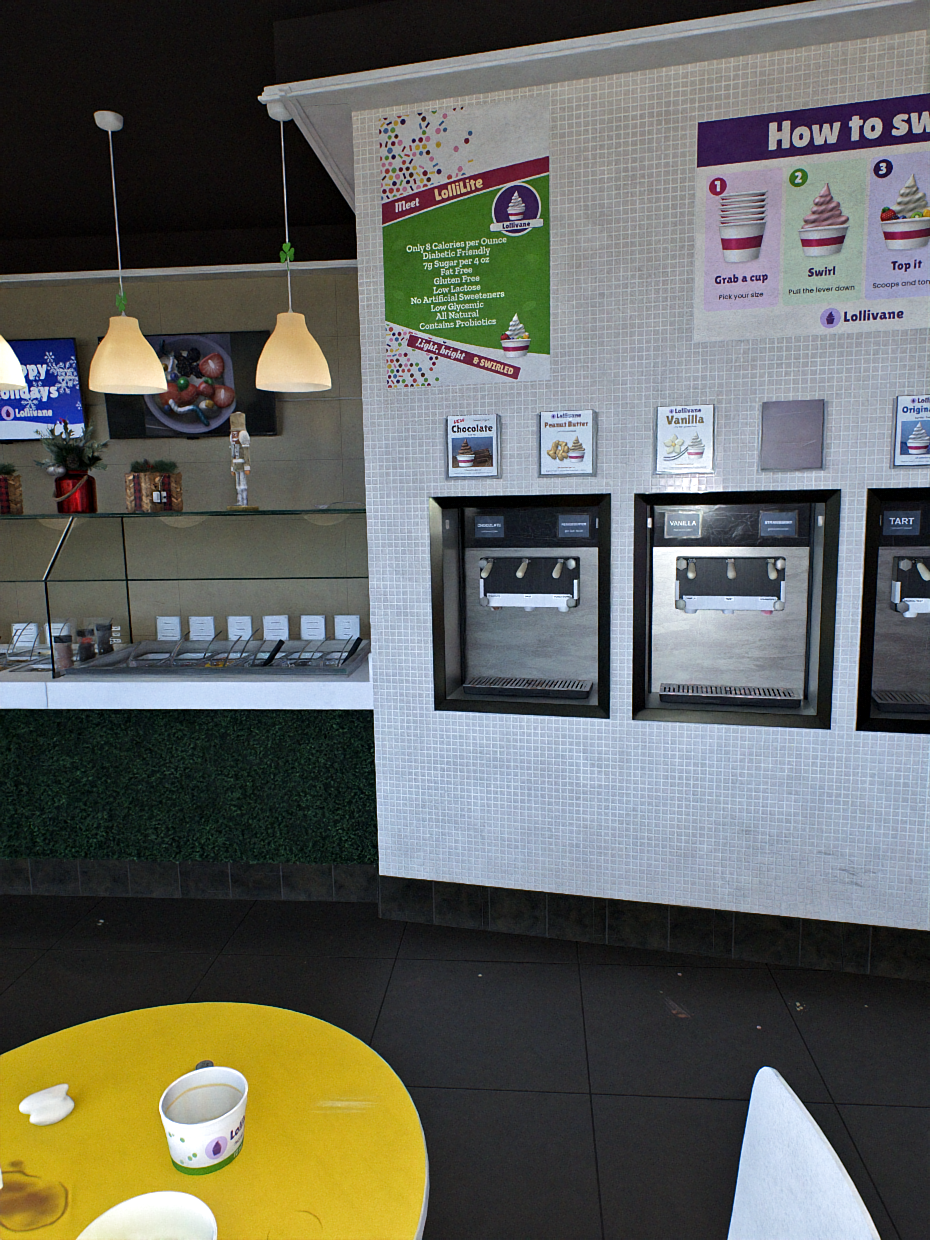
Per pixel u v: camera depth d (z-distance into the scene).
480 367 2.675
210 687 3.023
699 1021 2.420
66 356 4.664
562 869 2.851
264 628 3.675
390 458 2.798
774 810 2.644
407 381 2.742
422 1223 0.897
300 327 3.119
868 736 2.541
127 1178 0.956
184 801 3.185
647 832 2.758
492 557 2.938
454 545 2.940
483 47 2.369
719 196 2.430
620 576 2.661
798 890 2.660
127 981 2.678
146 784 3.177
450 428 2.726
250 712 3.108
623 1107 2.087
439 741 2.899
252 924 3.022
